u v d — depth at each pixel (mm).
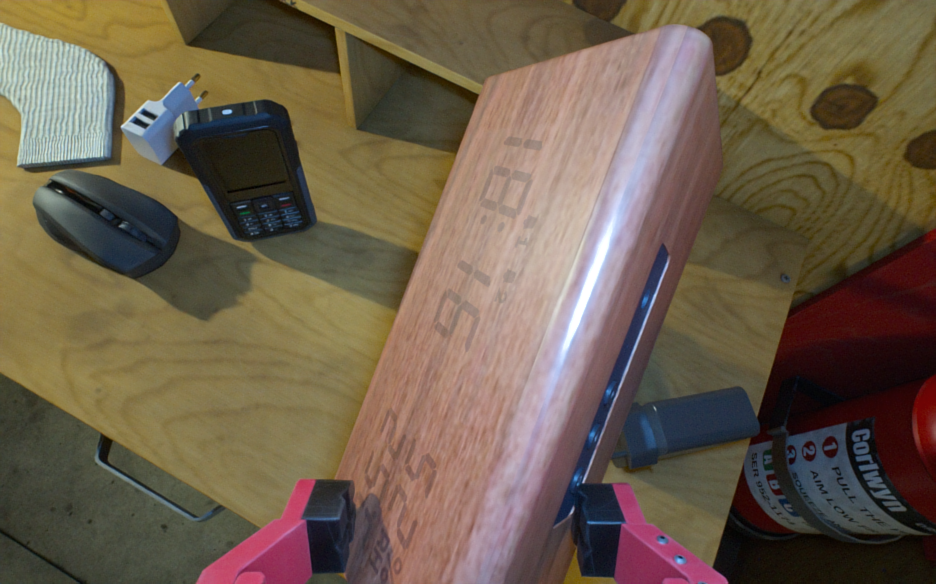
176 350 375
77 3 490
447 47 364
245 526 1159
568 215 117
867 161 385
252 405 366
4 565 1090
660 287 148
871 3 307
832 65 344
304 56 491
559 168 125
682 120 111
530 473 109
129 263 373
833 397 610
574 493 140
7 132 431
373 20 367
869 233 433
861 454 491
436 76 496
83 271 391
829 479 529
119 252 372
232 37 492
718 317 426
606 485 145
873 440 480
